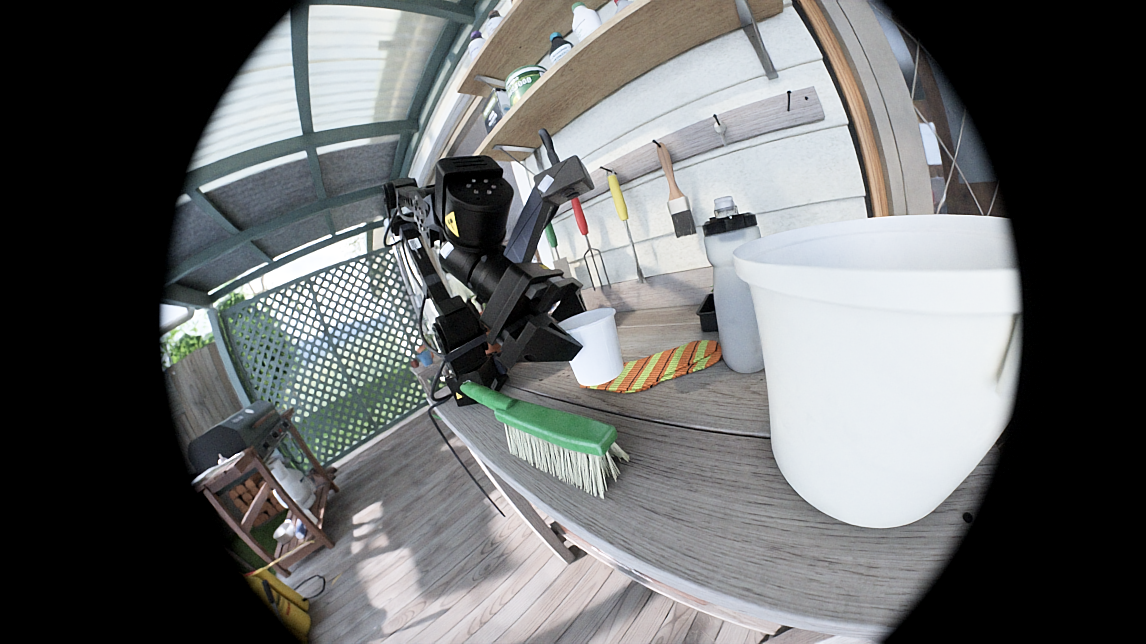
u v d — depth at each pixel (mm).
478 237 184
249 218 710
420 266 440
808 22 182
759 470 154
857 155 266
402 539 873
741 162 425
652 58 377
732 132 384
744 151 411
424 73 780
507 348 182
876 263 140
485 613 527
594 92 486
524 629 470
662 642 371
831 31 160
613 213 676
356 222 1946
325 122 669
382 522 985
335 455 1659
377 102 810
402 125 1037
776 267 86
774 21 218
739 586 83
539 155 743
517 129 564
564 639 431
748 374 275
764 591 73
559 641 424
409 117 1047
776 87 299
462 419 390
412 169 1480
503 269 209
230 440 439
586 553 760
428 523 995
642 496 175
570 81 420
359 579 574
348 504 1121
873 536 61
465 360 424
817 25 170
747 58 296
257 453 557
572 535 662
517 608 553
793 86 277
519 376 510
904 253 112
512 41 441
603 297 781
